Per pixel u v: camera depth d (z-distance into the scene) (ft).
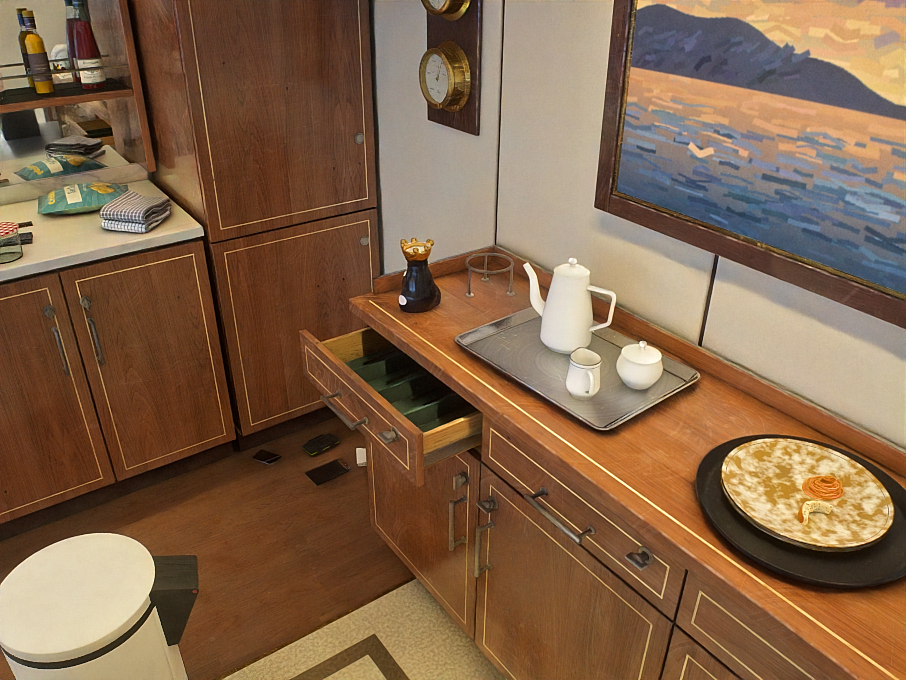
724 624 3.577
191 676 6.146
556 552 4.643
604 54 5.091
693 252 4.955
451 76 6.240
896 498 3.882
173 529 7.697
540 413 4.628
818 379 4.439
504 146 6.271
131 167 8.376
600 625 4.468
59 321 6.759
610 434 4.438
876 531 3.557
